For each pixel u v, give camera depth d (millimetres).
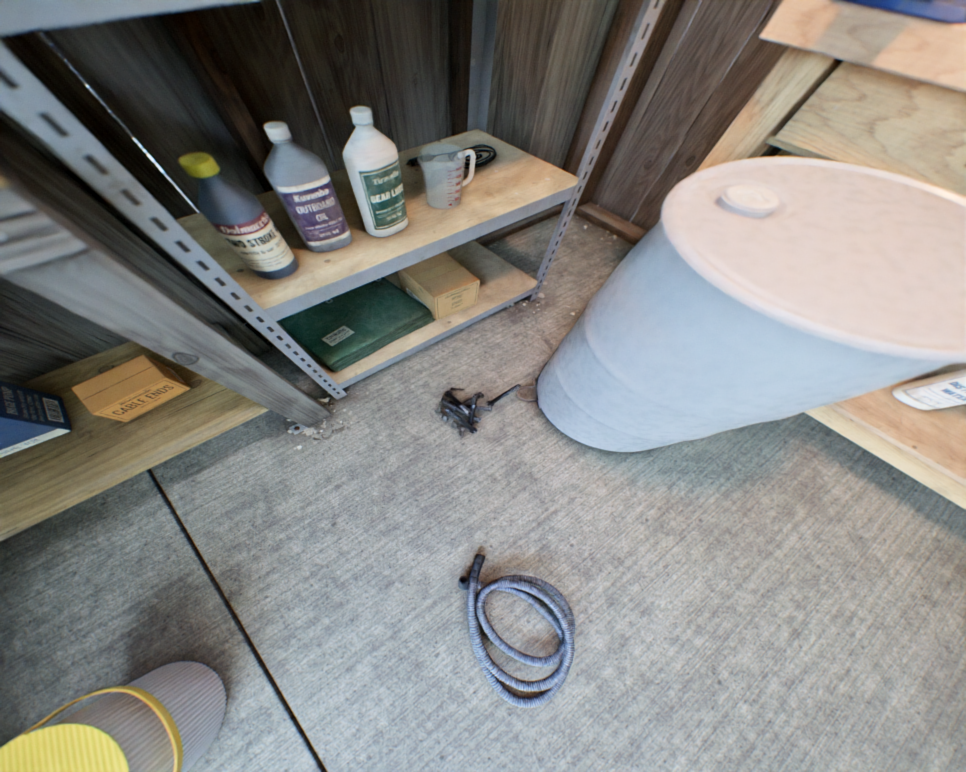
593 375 676
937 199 458
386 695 718
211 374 593
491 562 847
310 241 638
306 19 631
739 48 921
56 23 252
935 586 839
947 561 868
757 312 359
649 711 713
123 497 908
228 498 912
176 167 707
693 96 1055
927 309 355
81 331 879
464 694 721
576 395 780
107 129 608
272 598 800
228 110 619
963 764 682
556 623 771
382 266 670
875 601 820
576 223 1538
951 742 698
